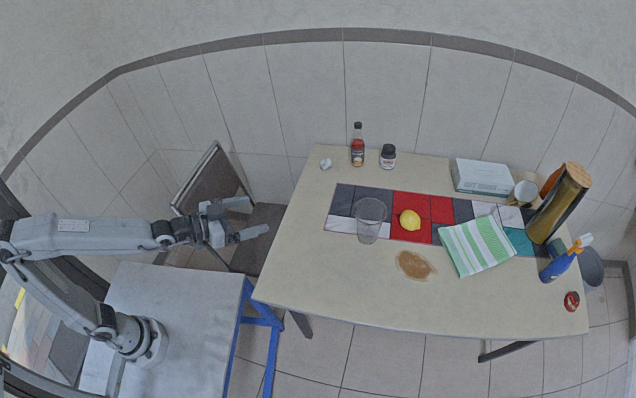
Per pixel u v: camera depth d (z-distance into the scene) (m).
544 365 0.878
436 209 0.815
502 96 0.723
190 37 0.866
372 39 0.738
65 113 0.832
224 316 0.710
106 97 1.048
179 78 1.038
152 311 0.728
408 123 0.940
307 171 1.011
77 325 0.391
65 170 0.892
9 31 0.325
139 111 1.265
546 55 0.542
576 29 0.404
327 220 0.839
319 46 0.805
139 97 1.181
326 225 0.826
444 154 0.991
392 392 1.015
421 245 0.734
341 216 0.843
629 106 0.417
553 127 0.709
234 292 0.762
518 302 0.557
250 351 1.231
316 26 0.751
